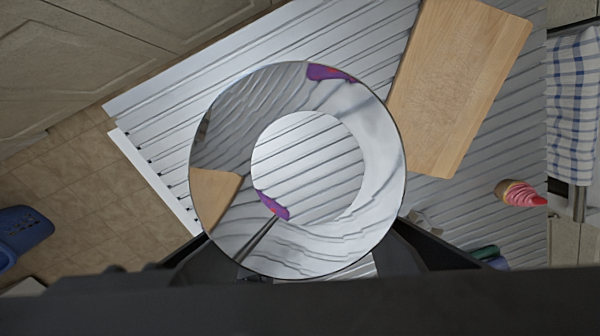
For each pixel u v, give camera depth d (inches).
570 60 16.72
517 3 13.45
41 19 17.11
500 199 18.20
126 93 13.91
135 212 51.66
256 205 4.58
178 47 32.06
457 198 18.66
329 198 17.82
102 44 23.82
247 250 2.98
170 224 53.53
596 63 15.67
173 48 31.64
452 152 16.21
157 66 34.86
